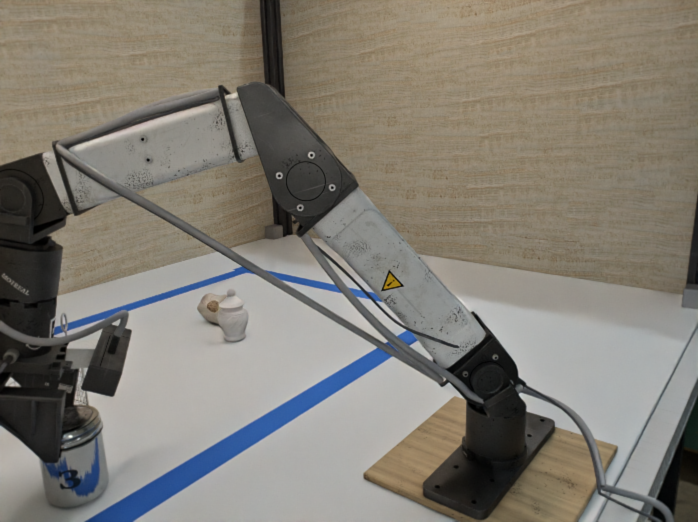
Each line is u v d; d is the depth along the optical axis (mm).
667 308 1101
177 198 1490
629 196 1192
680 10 1069
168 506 601
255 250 1615
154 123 516
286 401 803
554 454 653
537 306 1131
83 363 584
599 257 1255
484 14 1286
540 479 612
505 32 1268
